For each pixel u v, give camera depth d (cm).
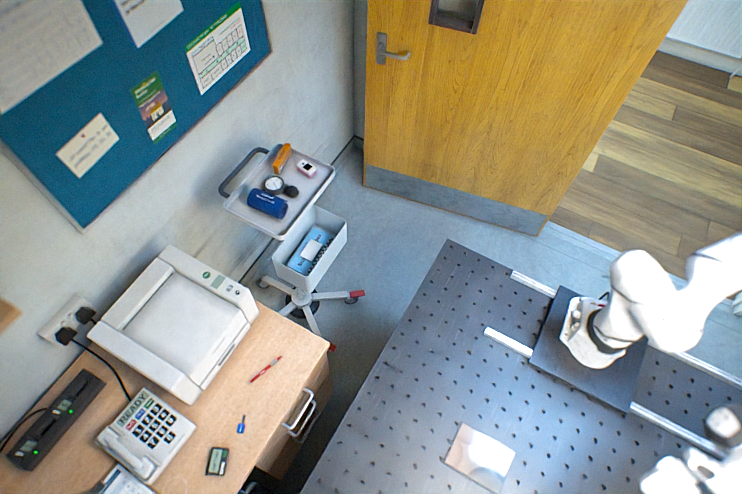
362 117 272.1
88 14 105.7
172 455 134.6
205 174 172.4
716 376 138.4
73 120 113.9
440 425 130.7
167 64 132.1
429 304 149.5
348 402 217.2
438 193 261.8
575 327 139.0
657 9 149.1
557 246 262.3
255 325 157.8
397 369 138.6
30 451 133.3
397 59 198.1
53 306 135.6
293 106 207.4
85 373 144.7
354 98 263.2
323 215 183.6
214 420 142.0
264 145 200.3
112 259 148.7
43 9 96.9
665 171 291.6
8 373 132.0
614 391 133.7
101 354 151.8
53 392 145.5
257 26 159.6
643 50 160.8
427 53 190.8
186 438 137.4
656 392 136.3
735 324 240.1
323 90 226.0
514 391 135.8
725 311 243.7
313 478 123.4
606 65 169.4
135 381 147.6
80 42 106.8
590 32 161.8
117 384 147.0
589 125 192.5
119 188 136.6
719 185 286.5
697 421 132.4
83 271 140.0
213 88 153.7
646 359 141.3
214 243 199.2
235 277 230.6
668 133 308.3
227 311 144.2
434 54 190.0
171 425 137.5
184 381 132.0
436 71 196.4
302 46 192.3
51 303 134.5
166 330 140.7
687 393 136.3
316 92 220.6
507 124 206.4
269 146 204.3
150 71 127.9
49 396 144.9
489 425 130.9
